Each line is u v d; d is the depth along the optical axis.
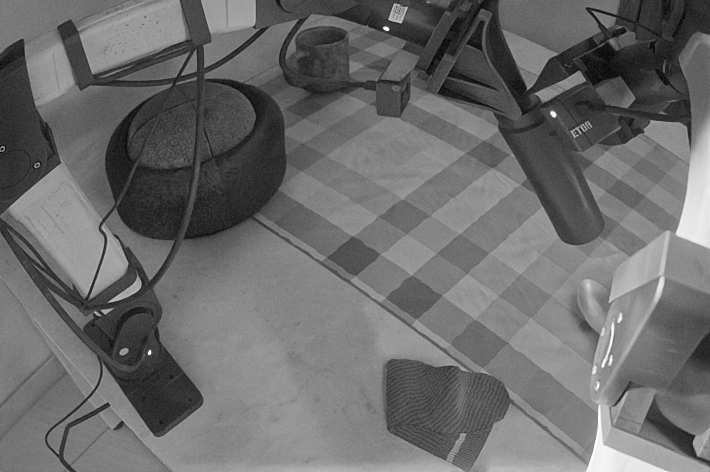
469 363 0.720
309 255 0.778
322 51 0.826
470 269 0.772
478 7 0.430
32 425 1.460
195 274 0.768
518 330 0.739
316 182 0.831
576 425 0.693
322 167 0.844
